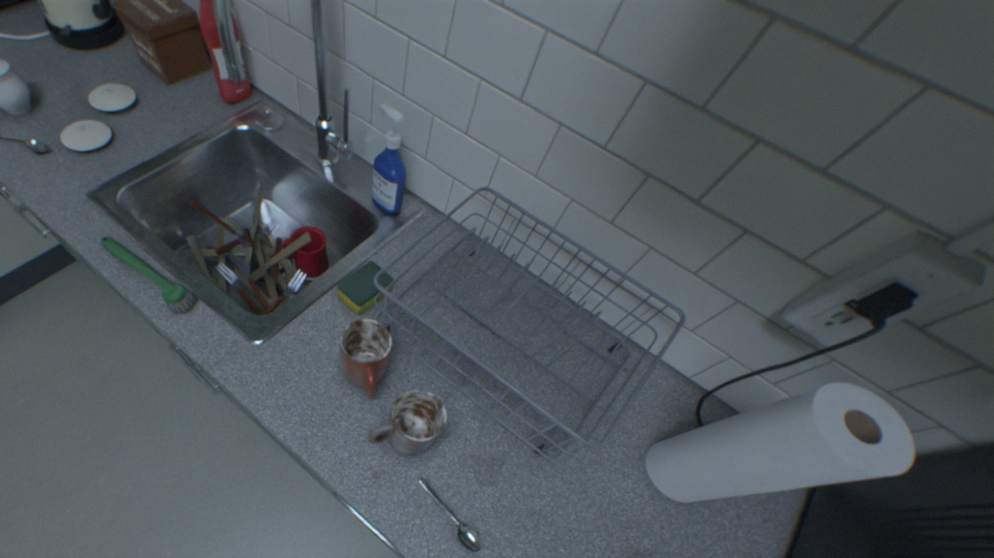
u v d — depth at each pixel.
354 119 0.744
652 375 0.655
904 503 0.467
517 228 0.672
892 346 0.447
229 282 0.865
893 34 0.311
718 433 0.478
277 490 1.419
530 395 0.621
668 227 0.515
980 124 0.313
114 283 0.640
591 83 0.462
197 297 0.642
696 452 0.502
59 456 1.404
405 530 0.524
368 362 0.512
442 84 0.583
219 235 0.872
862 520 0.493
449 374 0.577
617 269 0.573
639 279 0.591
